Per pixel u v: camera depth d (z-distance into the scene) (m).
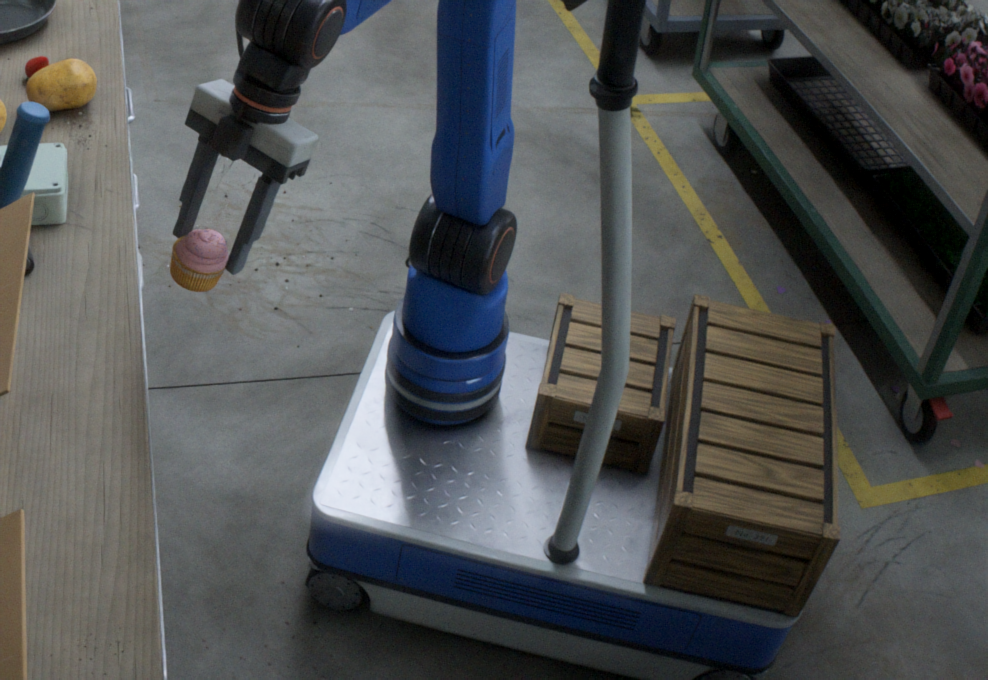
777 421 1.700
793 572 1.570
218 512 2.273
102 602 1.107
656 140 3.147
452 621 1.923
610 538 1.792
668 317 2.002
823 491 1.577
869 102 2.286
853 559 1.975
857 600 1.900
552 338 1.999
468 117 1.692
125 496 1.211
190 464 2.378
